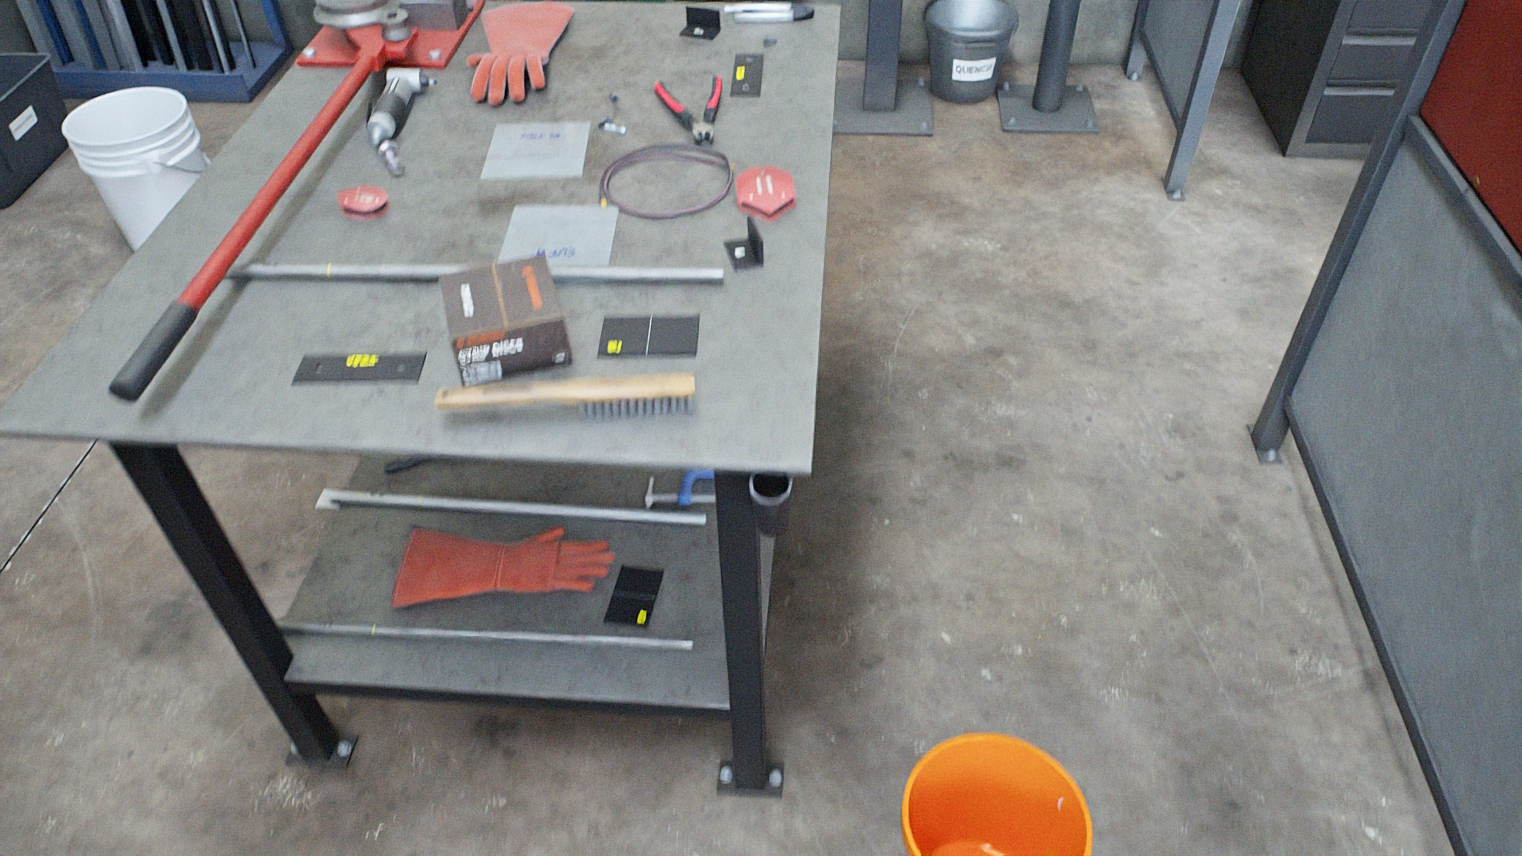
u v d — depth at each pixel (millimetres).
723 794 1842
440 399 1209
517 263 1328
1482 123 1630
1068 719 1930
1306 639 2041
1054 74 3385
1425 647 1723
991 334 2704
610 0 3411
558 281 1424
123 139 3008
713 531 1918
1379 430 1898
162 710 1981
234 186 1612
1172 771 1855
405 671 1722
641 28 1975
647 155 1641
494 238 1500
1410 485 1788
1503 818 1508
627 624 1772
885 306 2794
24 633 2111
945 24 3585
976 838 1762
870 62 3391
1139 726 1918
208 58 3732
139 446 1347
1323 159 3263
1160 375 2581
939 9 3541
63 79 3657
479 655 1741
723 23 1983
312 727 1820
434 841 1793
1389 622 1836
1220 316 2736
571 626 1778
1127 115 3479
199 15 3884
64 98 3709
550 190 1586
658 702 1674
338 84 1841
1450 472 1674
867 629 2077
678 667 1717
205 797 1857
